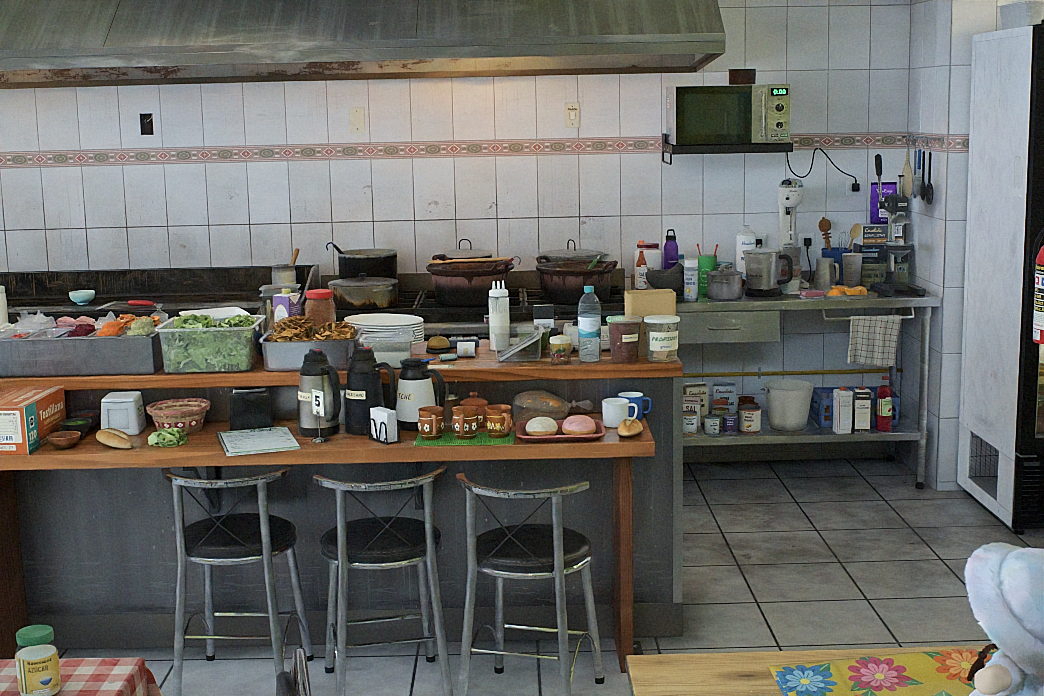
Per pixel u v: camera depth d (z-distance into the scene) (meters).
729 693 2.371
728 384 6.418
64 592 4.477
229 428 4.261
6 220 6.468
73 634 4.500
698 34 5.491
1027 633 1.845
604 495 4.434
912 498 6.024
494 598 4.494
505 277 5.909
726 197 6.480
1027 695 1.889
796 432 6.170
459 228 6.495
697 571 5.155
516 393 4.371
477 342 4.694
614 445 4.003
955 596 4.828
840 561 5.227
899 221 6.008
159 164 6.429
